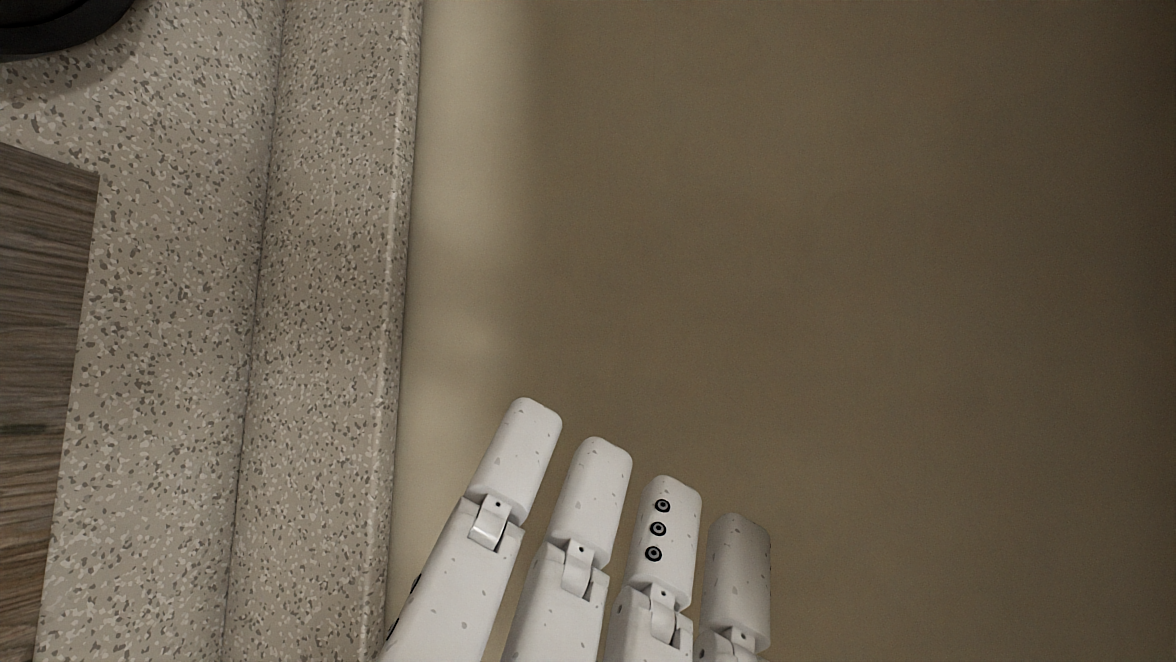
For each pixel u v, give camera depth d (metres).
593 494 0.132
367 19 0.366
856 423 0.258
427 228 0.353
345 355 0.336
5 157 0.251
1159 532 0.218
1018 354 0.241
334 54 0.372
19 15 0.246
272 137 0.383
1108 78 0.243
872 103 0.274
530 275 0.324
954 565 0.239
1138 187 0.235
